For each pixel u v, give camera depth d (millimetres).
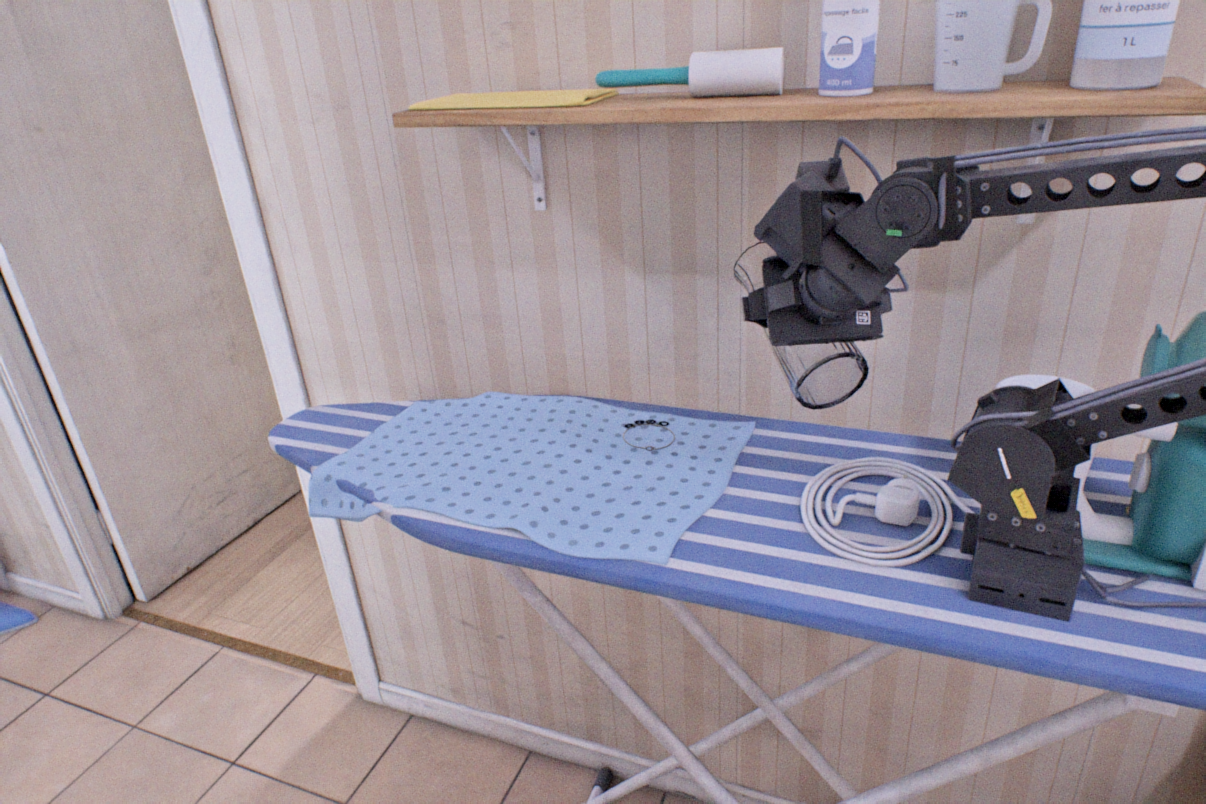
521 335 1254
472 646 1637
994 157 598
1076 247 913
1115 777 1199
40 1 1780
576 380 1252
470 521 921
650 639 1437
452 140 1151
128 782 1692
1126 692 668
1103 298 925
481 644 1624
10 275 1806
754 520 891
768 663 1357
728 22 947
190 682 1942
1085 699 1160
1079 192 599
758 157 1001
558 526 902
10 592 2309
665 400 1207
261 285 1402
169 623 2138
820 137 964
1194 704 649
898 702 1290
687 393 1187
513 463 1036
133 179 2029
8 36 1731
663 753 1559
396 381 1397
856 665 1151
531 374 1280
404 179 1211
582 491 965
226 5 1196
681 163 1041
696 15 957
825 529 864
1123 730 1159
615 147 1065
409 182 1210
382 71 1146
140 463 2146
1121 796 1209
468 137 1140
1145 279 901
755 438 1055
